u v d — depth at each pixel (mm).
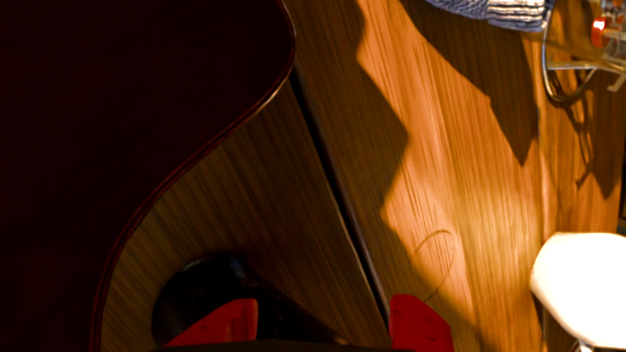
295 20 257
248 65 116
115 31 101
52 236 96
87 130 99
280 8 120
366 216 343
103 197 101
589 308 506
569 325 532
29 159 93
